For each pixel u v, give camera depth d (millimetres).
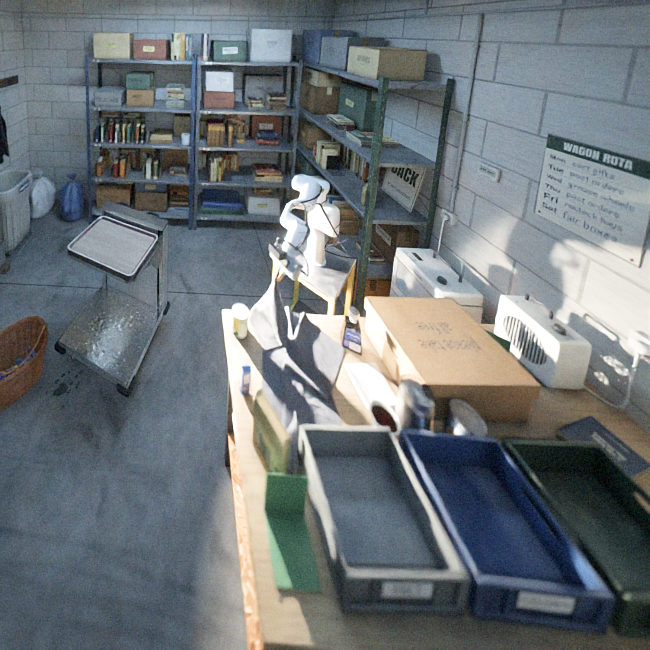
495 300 1458
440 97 1799
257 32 2822
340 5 3011
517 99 1379
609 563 713
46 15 3279
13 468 1377
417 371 985
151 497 1298
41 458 1411
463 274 1628
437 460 874
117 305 2002
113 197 3118
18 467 1380
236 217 3037
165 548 1171
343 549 726
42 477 1351
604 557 721
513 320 1186
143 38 3266
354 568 701
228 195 3253
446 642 622
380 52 1833
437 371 986
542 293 1267
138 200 3105
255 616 937
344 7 2933
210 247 2806
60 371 1770
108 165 3292
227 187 3457
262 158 3393
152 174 3140
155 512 1258
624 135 1039
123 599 1065
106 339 1781
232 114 3162
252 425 961
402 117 2111
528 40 1339
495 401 966
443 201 1763
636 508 774
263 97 3105
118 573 1115
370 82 1836
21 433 1496
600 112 1101
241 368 1123
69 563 1135
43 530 1208
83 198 3263
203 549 1170
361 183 2277
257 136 3084
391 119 2227
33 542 1180
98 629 1011
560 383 1056
